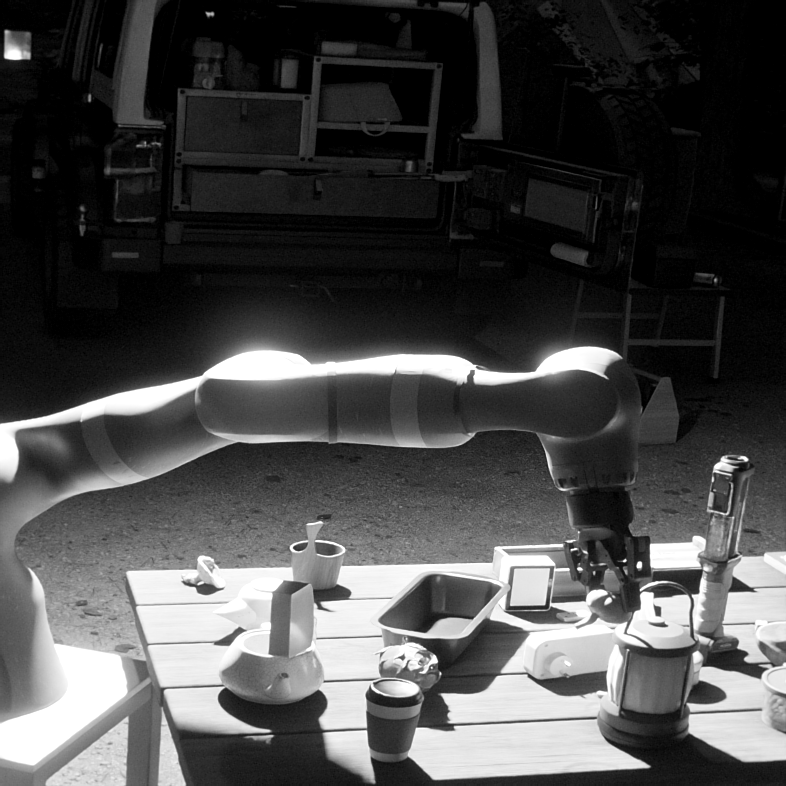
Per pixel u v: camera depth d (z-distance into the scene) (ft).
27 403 20.284
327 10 29.906
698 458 19.752
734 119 45.293
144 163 21.652
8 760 7.160
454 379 6.679
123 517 16.219
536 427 6.506
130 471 7.166
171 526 16.001
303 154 22.542
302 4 21.750
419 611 8.067
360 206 22.149
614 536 6.596
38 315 25.558
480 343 25.597
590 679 7.540
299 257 22.135
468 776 6.518
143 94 21.418
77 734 7.484
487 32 22.374
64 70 29.796
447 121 24.235
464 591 8.203
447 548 15.923
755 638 7.852
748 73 45.073
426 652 7.161
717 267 34.997
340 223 22.931
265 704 7.055
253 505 16.860
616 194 19.046
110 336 24.388
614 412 6.466
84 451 7.131
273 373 6.784
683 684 6.801
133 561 15.009
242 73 22.210
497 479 18.341
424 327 25.284
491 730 6.944
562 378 6.482
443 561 15.543
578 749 6.817
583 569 6.747
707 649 7.777
